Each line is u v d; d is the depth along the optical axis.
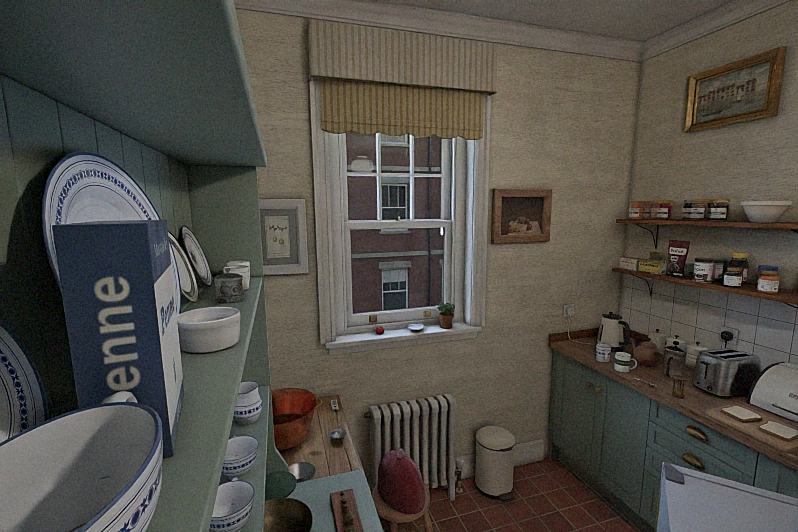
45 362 0.395
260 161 1.018
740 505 1.276
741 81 2.032
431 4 2.012
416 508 1.761
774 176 1.934
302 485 1.327
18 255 0.363
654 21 2.220
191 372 0.478
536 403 2.763
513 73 2.335
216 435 0.343
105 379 0.286
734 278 1.946
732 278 1.951
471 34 2.206
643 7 2.063
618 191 2.702
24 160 0.379
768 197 1.962
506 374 2.648
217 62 0.335
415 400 2.466
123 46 0.301
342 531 1.121
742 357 1.894
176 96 0.433
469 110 2.250
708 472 1.764
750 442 1.554
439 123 2.205
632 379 2.094
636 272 2.449
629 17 2.171
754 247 2.032
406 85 2.121
